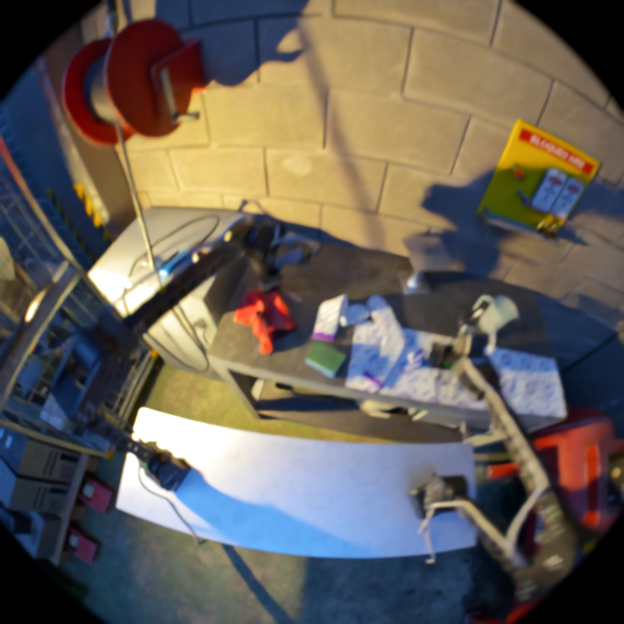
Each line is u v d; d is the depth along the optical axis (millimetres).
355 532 580
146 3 351
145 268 801
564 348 1155
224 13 409
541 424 661
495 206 698
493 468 1176
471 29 335
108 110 423
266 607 822
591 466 598
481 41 351
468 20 318
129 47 313
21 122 479
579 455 676
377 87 536
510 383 678
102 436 347
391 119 599
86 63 330
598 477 529
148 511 576
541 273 843
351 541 565
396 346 747
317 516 609
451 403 652
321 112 628
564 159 483
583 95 321
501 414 396
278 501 631
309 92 586
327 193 853
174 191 969
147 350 1427
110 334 320
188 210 993
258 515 605
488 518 359
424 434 1179
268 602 841
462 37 363
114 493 1093
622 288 705
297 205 922
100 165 763
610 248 617
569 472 674
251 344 751
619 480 444
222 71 556
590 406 991
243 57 518
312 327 789
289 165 792
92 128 450
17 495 590
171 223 943
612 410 879
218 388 1525
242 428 1394
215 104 647
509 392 661
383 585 895
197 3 377
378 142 665
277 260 694
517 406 634
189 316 840
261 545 555
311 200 891
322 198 874
